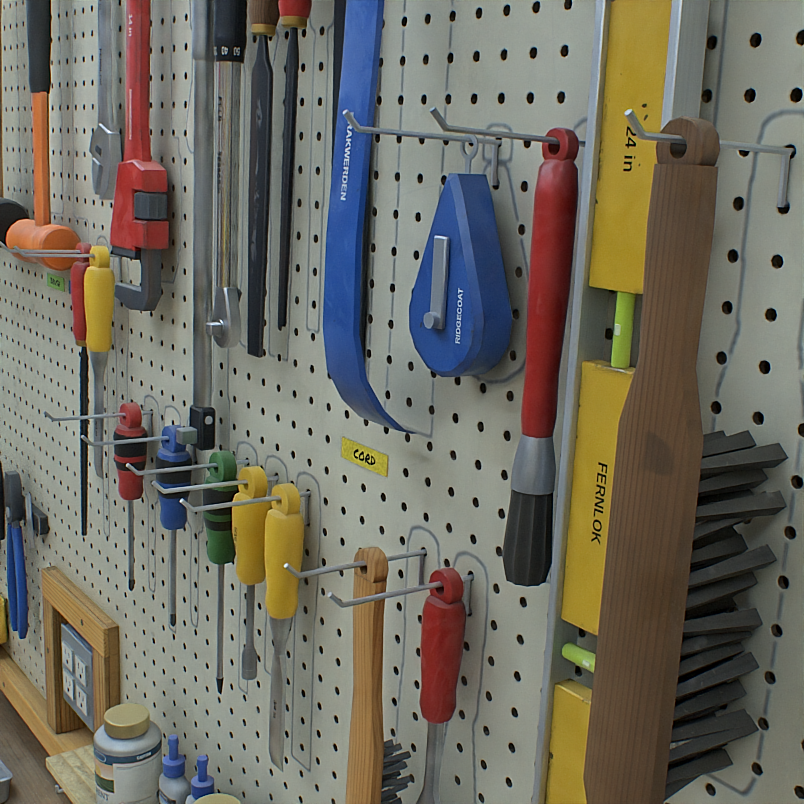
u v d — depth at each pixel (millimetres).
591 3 587
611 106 551
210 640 1056
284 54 843
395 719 809
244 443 958
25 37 1318
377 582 725
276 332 895
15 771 1580
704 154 446
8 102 1393
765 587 534
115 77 1109
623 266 556
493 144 655
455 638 706
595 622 596
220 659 981
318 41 804
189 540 1072
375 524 805
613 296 596
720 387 544
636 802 502
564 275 593
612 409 571
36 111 1198
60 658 1410
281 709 896
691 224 451
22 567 1471
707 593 504
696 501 475
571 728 619
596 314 585
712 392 549
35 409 1420
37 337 1385
